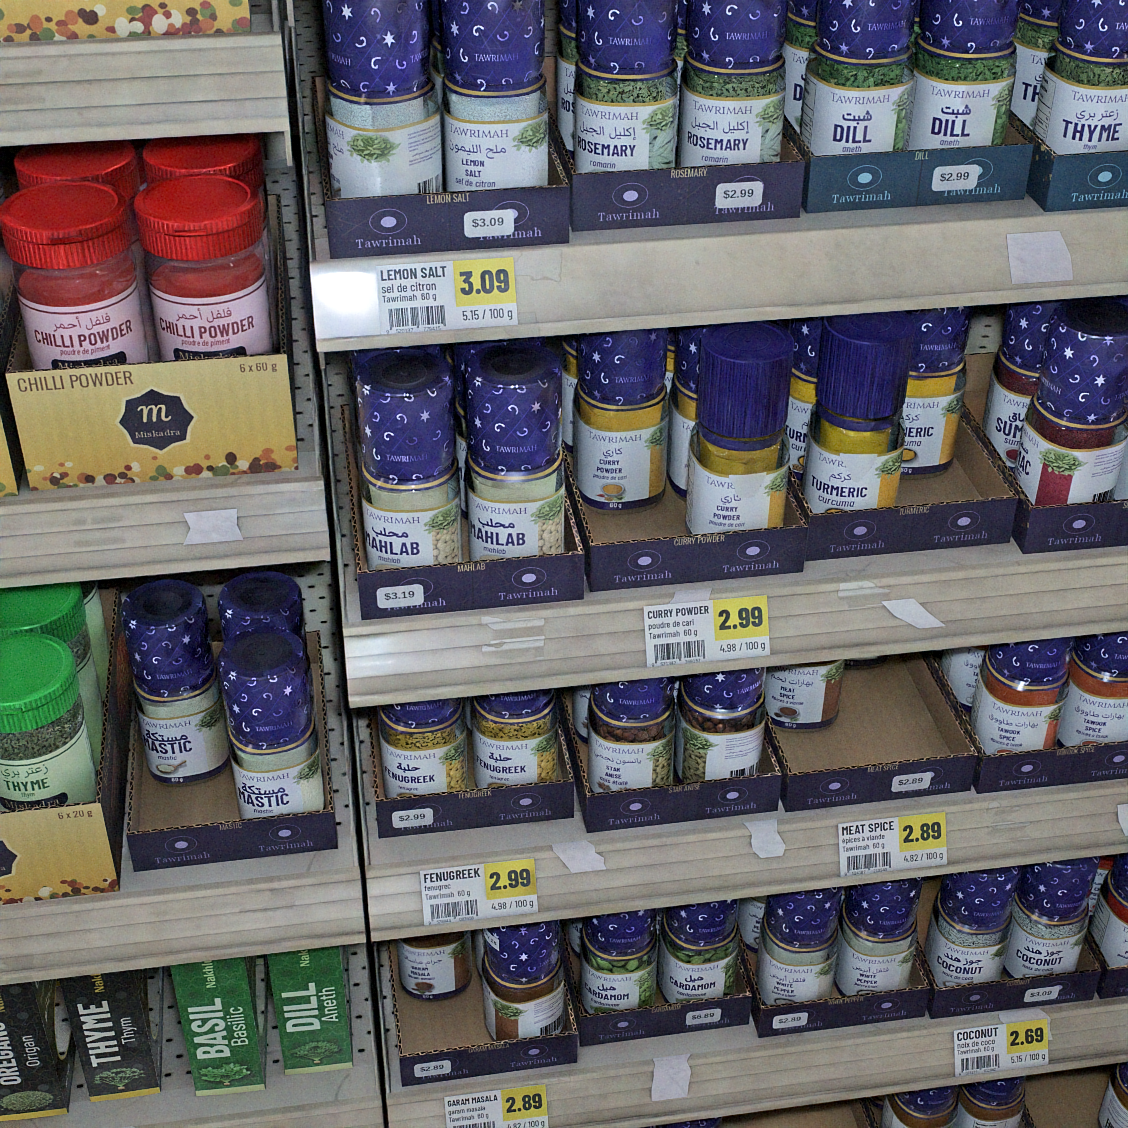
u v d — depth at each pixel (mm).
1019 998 1026
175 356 759
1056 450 801
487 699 857
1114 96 744
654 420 816
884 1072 1020
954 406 846
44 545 769
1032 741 904
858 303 750
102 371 744
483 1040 1006
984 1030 1023
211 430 770
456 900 873
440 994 1023
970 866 908
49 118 653
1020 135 771
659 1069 997
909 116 774
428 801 874
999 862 910
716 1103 1007
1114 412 790
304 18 987
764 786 890
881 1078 1021
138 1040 949
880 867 904
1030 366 833
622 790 876
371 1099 976
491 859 874
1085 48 739
